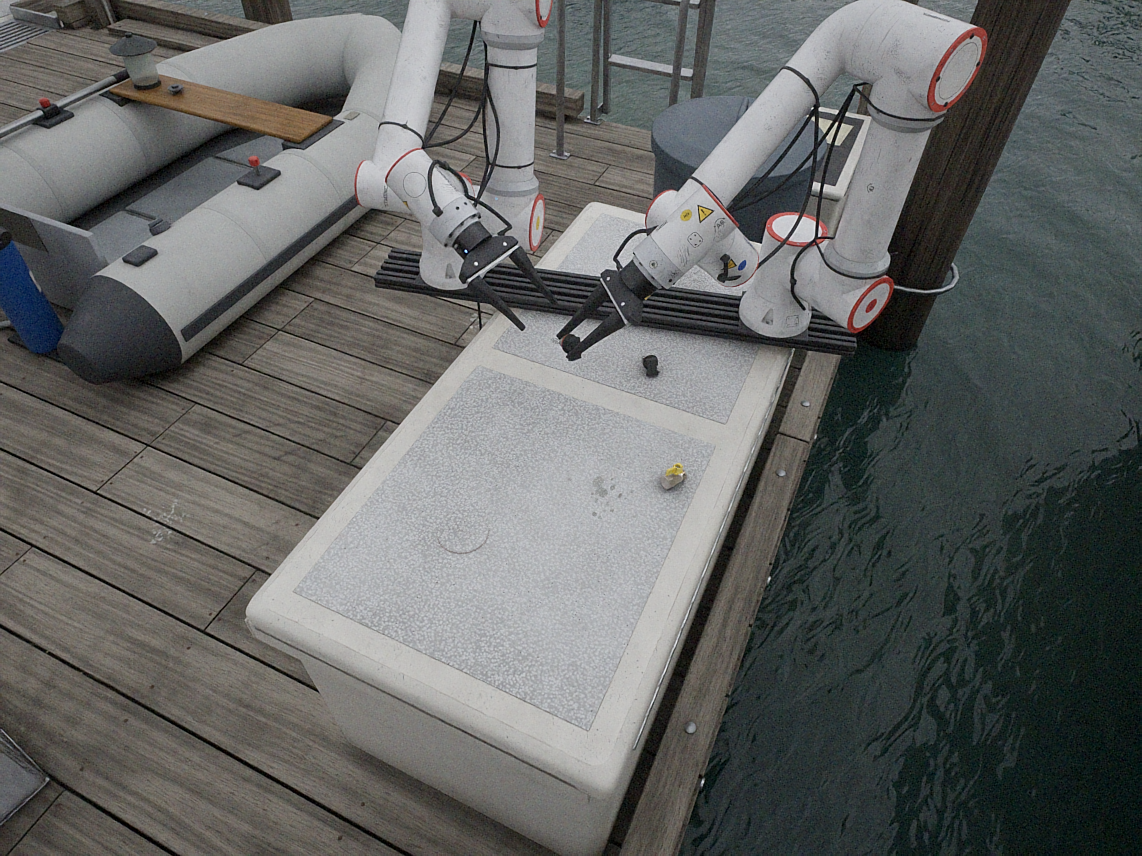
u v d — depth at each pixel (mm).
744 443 1429
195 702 1677
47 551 1944
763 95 1211
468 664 1118
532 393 1509
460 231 1180
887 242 1328
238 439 2210
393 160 1292
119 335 2149
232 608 1836
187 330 2260
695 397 1507
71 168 2800
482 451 1403
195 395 2332
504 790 1303
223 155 3307
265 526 2001
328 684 1333
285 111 2857
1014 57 2336
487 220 1552
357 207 2826
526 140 1474
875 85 1165
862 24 1139
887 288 1408
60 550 1943
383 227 2980
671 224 1099
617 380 1538
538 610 1180
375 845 1488
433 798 1547
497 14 1331
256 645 1771
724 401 1500
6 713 1658
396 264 1760
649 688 1104
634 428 1447
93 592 1862
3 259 2206
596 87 3496
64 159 2783
